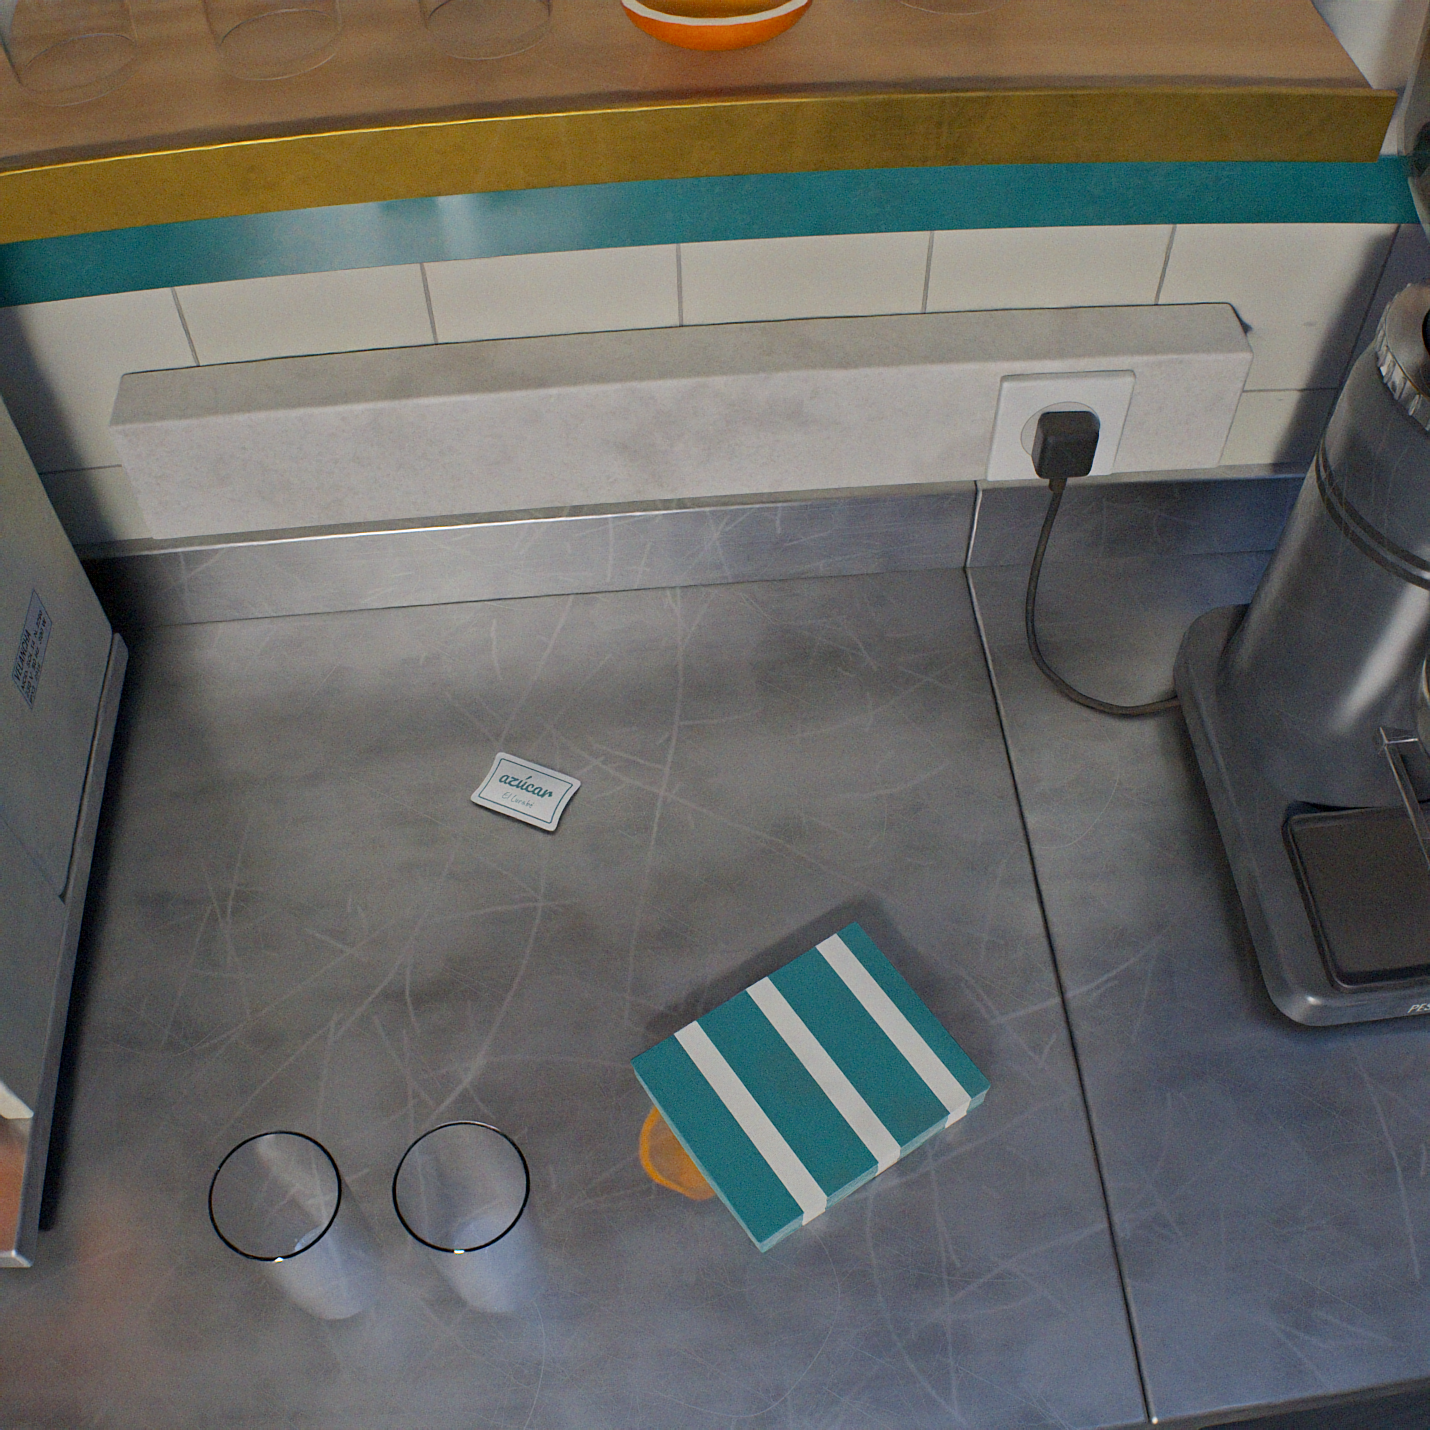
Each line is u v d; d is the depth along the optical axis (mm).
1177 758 991
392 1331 783
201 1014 897
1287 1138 833
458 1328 784
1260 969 898
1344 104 535
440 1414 757
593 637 1063
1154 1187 820
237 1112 859
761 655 1050
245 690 1043
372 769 1001
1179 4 586
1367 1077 853
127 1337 780
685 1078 842
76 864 911
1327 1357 758
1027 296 910
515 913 935
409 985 907
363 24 586
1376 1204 807
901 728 1011
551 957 916
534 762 1001
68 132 548
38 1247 810
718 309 904
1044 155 551
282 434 887
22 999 809
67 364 893
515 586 1074
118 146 539
